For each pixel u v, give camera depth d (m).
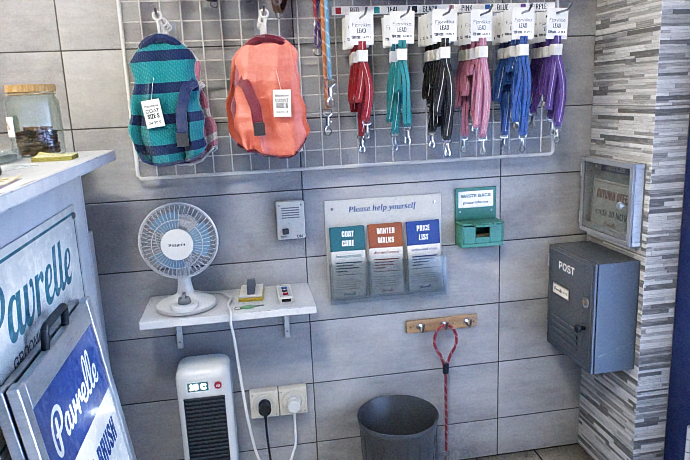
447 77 1.547
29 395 0.919
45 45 1.557
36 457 0.909
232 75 1.504
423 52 1.722
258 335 1.810
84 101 1.599
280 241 1.763
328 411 1.898
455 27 1.532
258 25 1.504
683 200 1.627
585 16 1.780
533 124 1.820
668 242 1.647
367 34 1.521
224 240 1.735
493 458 2.019
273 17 1.636
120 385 1.770
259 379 1.838
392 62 1.601
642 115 1.612
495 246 1.880
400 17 1.534
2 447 0.910
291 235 1.738
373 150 1.755
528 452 2.044
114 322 1.730
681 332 1.673
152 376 1.780
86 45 1.573
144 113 1.345
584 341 1.730
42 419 0.959
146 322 1.533
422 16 1.615
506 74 1.655
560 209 1.892
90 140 1.621
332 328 1.844
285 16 1.640
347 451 1.938
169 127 1.364
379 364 1.895
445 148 1.628
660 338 1.705
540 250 1.909
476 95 1.591
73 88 1.588
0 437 0.906
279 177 1.725
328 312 1.832
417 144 1.740
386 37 1.597
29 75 1.565
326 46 1.447
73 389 1.116
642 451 1.774
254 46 1.365
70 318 1.185
